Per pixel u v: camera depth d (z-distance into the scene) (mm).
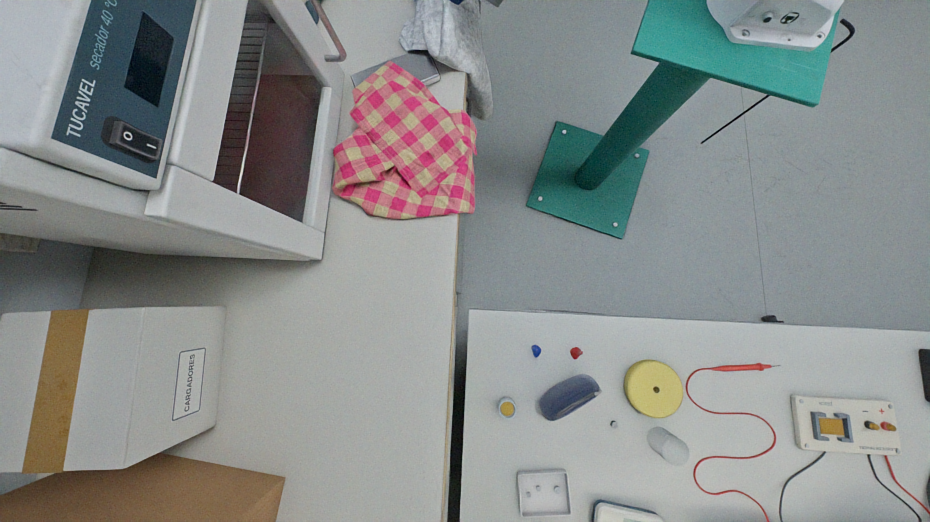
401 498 455
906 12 1556
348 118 561
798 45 573
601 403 596
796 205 1411
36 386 371
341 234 525
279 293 511
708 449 577
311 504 457
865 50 1529
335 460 466
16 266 449
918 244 1364
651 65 1553
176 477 428
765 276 1363
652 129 939
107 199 230
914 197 1399
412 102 522
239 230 330
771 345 604
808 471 566
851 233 1382
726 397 591
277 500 450
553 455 584
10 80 185
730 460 573
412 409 475
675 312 1350
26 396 370
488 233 1436
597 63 1565
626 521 534
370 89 521
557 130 1496
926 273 1343
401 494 455
